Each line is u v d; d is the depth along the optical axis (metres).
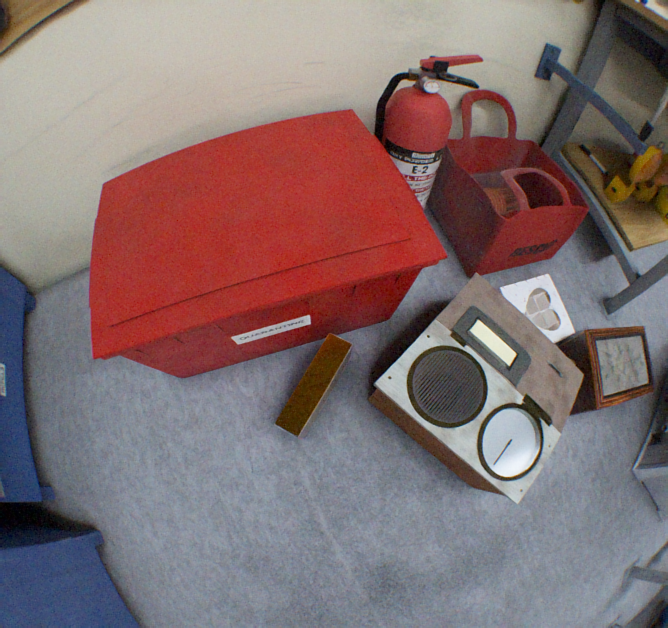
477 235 0.697
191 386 0.721
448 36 0.439
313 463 0.668
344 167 0.530
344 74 0.533
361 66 0.517
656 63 0.244
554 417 0.509
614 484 0.601
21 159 0.384
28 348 0.746
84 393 0.708
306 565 0.586
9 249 0.582
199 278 0.463
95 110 0.403
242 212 0.500
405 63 0.519
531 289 0.740
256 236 0.484
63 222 0.629
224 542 0.601
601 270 0.824
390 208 0.500
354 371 0.732
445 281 0.802
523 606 0.496
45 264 0.723
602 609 0.407
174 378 0.726
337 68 0.514
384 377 0.519
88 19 0.189
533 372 0.550
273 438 0.685
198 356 0.607
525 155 0.754
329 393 0.692
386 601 0.546
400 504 0.635
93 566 0.443
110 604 0.393
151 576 0.549
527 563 0.554
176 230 0.492
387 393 0.509
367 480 0.655
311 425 0.692
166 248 0.481
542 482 0.631
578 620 0.416
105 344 0.434
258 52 0.432
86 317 0.778
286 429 0.572
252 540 0.606
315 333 0.690
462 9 0.354
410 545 0.600
